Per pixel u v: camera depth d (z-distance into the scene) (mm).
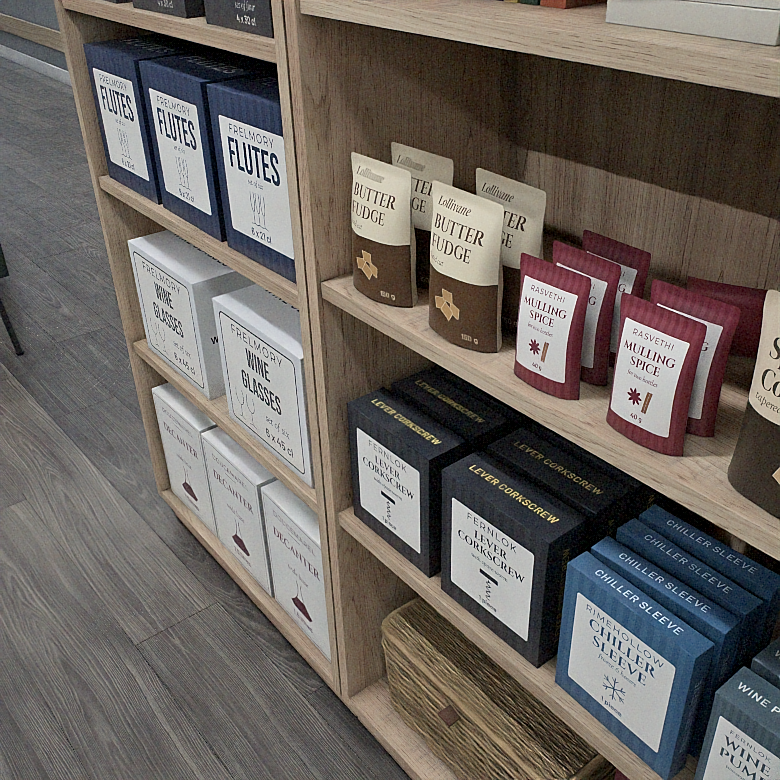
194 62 1322
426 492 1090
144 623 1799
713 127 951
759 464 672
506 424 1130
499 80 1143
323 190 1036
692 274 1039
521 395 847
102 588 1891
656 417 738
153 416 1923
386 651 1386
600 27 661
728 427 786
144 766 1511
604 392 844
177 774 1496
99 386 2640
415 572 1173
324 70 971
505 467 1041
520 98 1162
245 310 1388
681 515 1189
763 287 970
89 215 3973
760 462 670
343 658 1454
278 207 1145
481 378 890
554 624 1007
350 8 853
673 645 817
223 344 1461
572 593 923
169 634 1771
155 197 1479
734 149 940
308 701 1619
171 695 1641
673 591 871
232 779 1484
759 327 850
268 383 1365
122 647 1745
